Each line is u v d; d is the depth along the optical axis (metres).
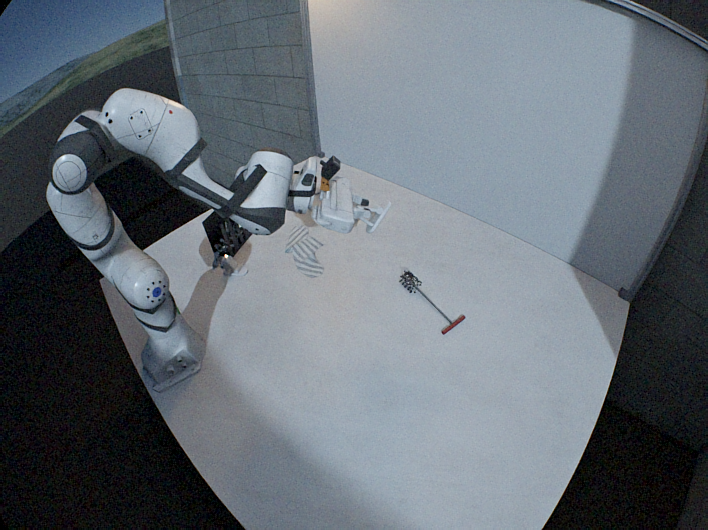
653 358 1.114
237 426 0.731
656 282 0.979
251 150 2.489
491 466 0.637
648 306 1.049
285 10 1.448
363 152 1.552
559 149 0.913
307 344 0.911
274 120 2.079
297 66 1.659
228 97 2.288
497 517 0.543
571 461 0.607
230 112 2.388
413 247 1.192
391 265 1.129
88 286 2.245
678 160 0.612
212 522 1.113
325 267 1.132
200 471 0.636
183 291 1.069
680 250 0.841
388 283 1.069
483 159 1.142
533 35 0.747
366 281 1.079
